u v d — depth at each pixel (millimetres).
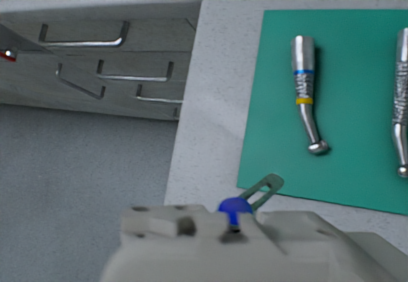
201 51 348
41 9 448
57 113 1584
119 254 61
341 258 58
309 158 288
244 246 59
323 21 307
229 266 59
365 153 274
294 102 302
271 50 319
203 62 345
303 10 316
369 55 288
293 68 294
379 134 274
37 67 832
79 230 1419
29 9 454
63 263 1415
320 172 283
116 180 1405
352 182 273
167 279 60
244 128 317
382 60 284
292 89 305
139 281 60
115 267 60
